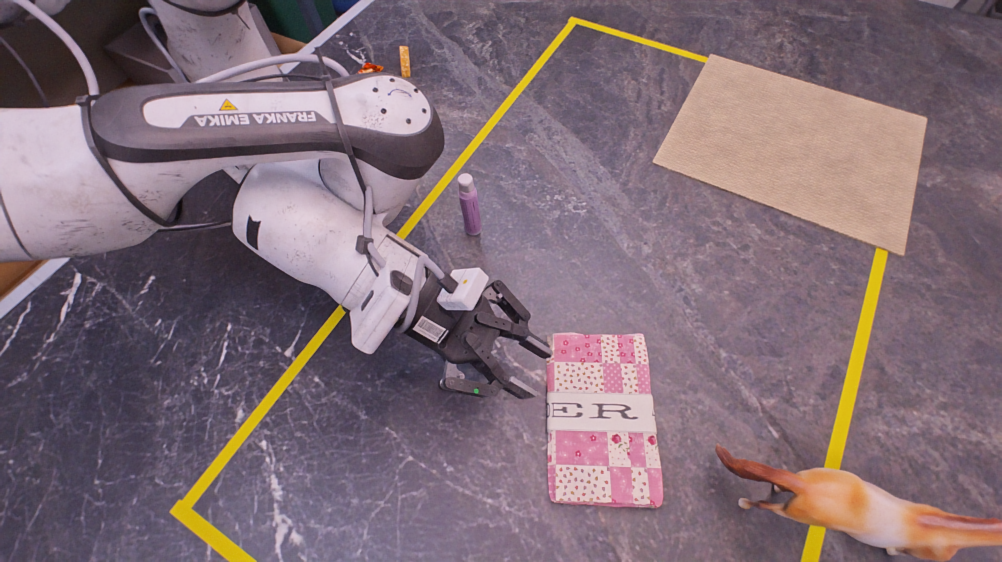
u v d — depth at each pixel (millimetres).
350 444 521
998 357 542
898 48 825
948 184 671
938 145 708
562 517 477
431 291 418
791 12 889
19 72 1415
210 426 537
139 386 564
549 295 605
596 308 593
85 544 480
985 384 527
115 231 324
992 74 783
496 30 894
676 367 551
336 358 573
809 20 875
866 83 783
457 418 531
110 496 503
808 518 379
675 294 599
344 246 389
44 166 284
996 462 486
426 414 535
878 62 808
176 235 677
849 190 666
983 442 497
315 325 596
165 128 295
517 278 620
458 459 509
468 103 794
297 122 332
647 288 605
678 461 500
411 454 514
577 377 530
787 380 538
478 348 447
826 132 724
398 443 520
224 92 319
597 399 516
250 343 587
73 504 500
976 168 683
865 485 372
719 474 492
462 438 520
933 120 735
